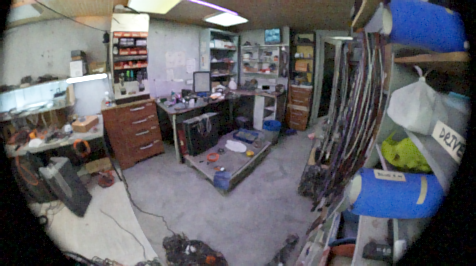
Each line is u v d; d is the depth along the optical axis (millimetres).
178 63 2501
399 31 119
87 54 1209
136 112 1563
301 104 2721
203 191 1326
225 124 3219
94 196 744
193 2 1559
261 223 906
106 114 1228
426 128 103
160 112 2326
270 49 2994
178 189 1302
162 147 1910
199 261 458
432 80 163
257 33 3148
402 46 265
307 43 2554
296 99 2785
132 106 1513
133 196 1013
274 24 2624
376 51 351
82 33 1076
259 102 2756
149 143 1732
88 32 1151
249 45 3123
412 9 78
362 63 403
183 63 2586
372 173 155
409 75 258
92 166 1027
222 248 642
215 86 2950
